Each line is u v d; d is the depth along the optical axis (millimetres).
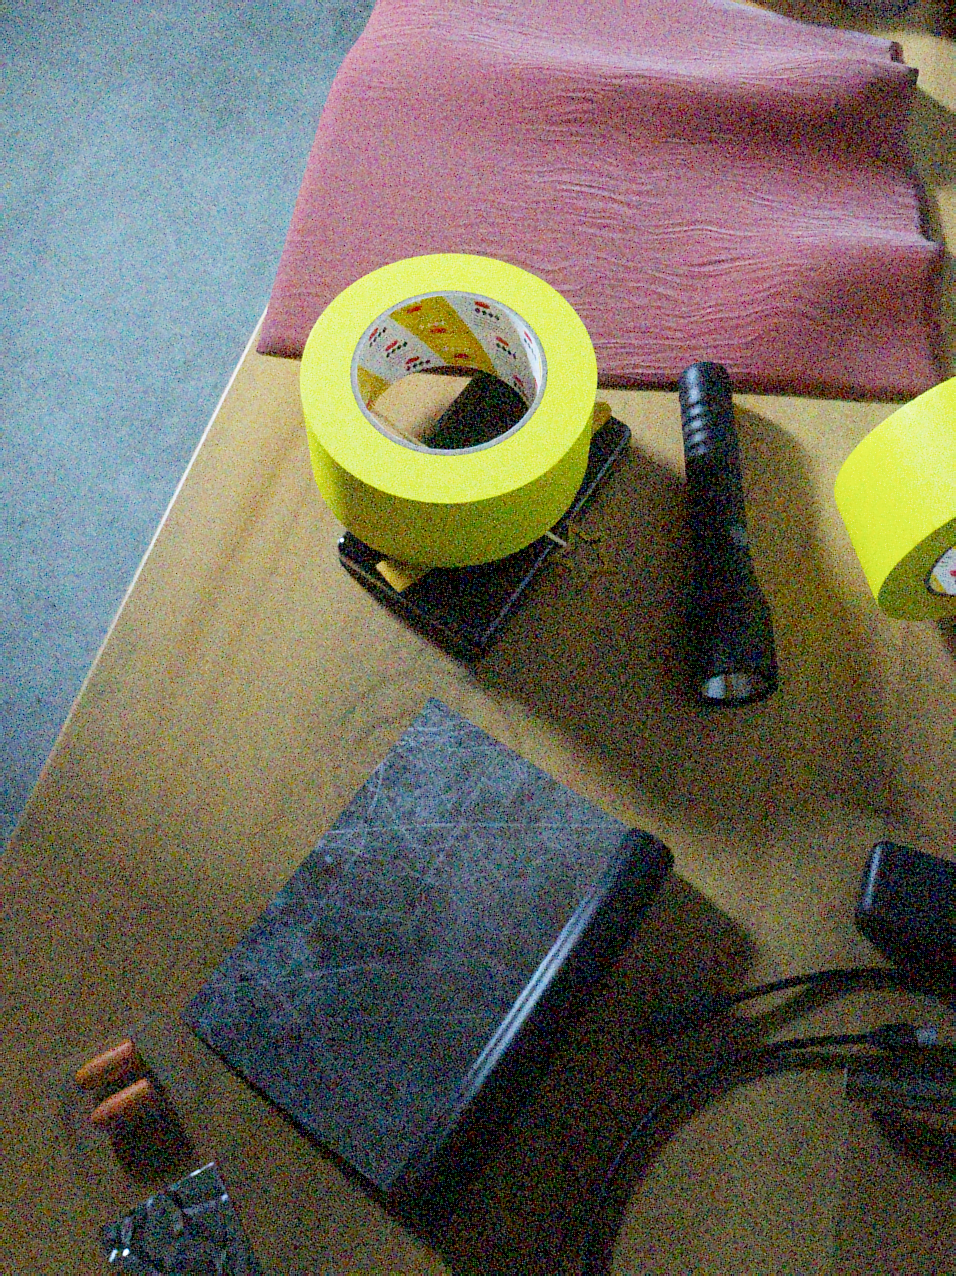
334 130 693
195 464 539
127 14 2071
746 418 587
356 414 490
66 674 1283
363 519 486
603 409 558
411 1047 374
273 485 536
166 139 1879
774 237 656
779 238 655
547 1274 331
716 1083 380
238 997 383
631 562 528
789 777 465
